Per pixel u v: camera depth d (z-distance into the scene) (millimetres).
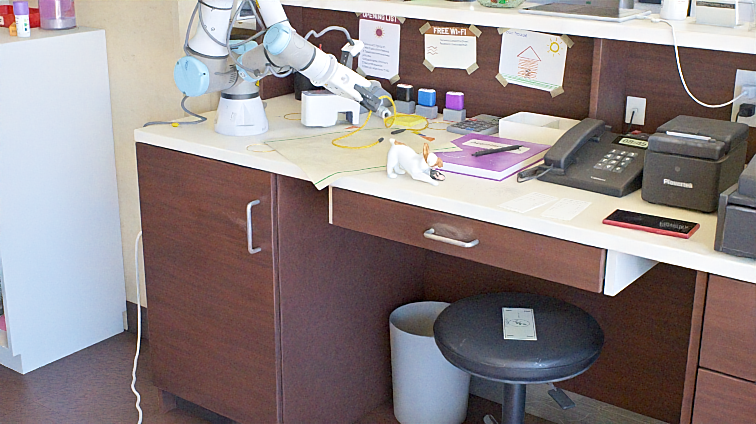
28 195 2744
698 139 1834
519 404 2220
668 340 2377
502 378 2043
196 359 2488
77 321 2964
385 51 2651
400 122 2468
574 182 1978
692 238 1716
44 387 2786
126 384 2806
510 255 1867
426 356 2501
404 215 1992
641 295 2389
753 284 1608
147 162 2410
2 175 2667
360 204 2052
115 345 3036
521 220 1829
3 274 2730
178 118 2751
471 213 1890
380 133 2366
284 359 2337
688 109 2208
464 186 1991
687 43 1995
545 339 2086
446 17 2309
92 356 2966
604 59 2160
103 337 3070
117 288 3063
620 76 2246
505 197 1925
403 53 2620
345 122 2494
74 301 2941
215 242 2338
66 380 2825
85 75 2817
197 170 2312
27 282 2797
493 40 2453
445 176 2056
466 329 2132
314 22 2769
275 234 2227
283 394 2360
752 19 5443
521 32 2401
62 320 2919
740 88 2125
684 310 2334
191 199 2350
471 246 1885
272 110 2614
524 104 2446
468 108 2544
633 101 2274
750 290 1612
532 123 2409
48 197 2798
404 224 1997
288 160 2161
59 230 2849
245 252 2286
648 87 2250
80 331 2993
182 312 2475
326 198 2346
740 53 2112
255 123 2365
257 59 2127
